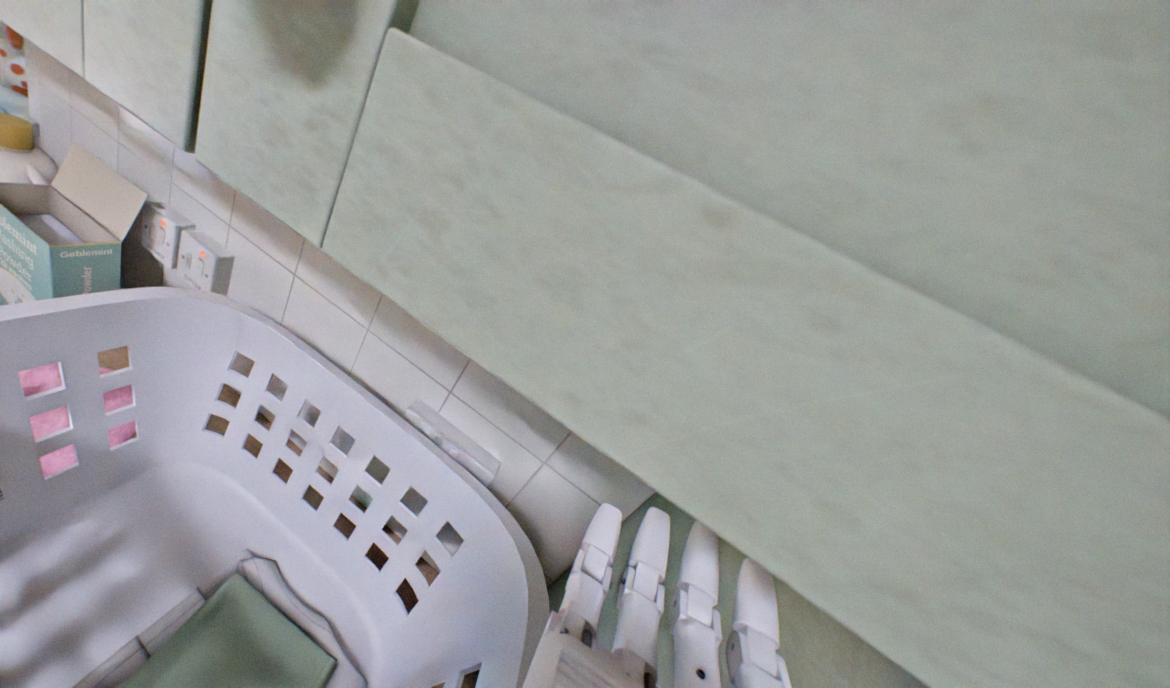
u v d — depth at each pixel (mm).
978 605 62
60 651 361
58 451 488
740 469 72
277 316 594
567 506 461
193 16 98
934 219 58
